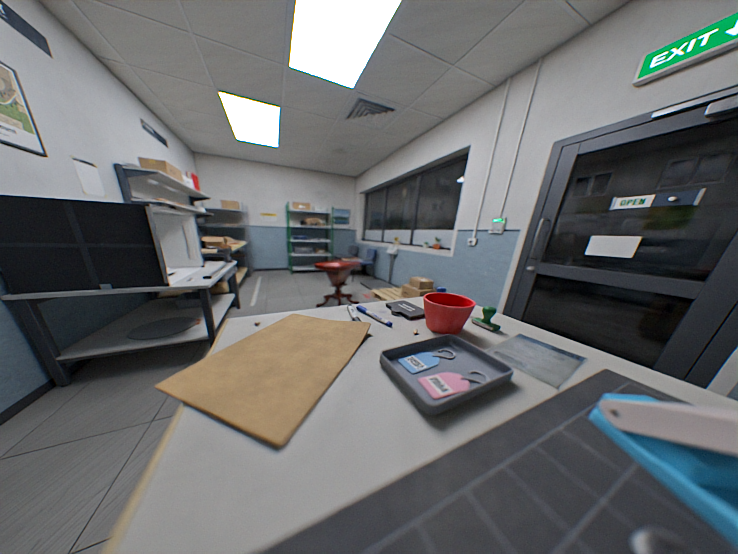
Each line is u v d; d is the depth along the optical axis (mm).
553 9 1169
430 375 307
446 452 201
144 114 2218
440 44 1408
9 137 1025
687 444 180
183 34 1404
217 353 345
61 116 1309
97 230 1027
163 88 1963
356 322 456
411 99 1988
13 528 616
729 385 939
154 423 960
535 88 1527
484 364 342
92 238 1028
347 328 439
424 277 2823
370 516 153
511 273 1775
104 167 1621
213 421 227
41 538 599
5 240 923
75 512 655
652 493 174
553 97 1436
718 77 913
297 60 1573
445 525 150
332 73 1688
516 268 1737
